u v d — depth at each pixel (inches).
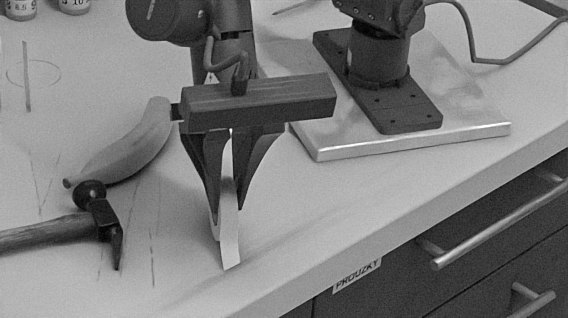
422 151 63.20
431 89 65.99
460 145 63.77
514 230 69.69
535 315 75.26
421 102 64.30
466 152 63.38
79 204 57.74
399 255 63.20
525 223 70.18
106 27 69.59
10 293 53.95
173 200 59.15
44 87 65.08
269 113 50.72
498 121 64.28
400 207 59.87
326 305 60.75
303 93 50.89
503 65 69.40
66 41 68.32
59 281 54.67
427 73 67.06
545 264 73.58
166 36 51.23
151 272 55.46
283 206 59.35
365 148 62.35
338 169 61.69
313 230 58.23
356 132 62.80
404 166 62.21
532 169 68.37
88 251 56.19
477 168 62.47
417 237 63.62
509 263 70.91
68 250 56.15
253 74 53.99
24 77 62.66
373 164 62.16
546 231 72.10
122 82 65.87
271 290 55.21
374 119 63.12
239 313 54.33
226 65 49.95
